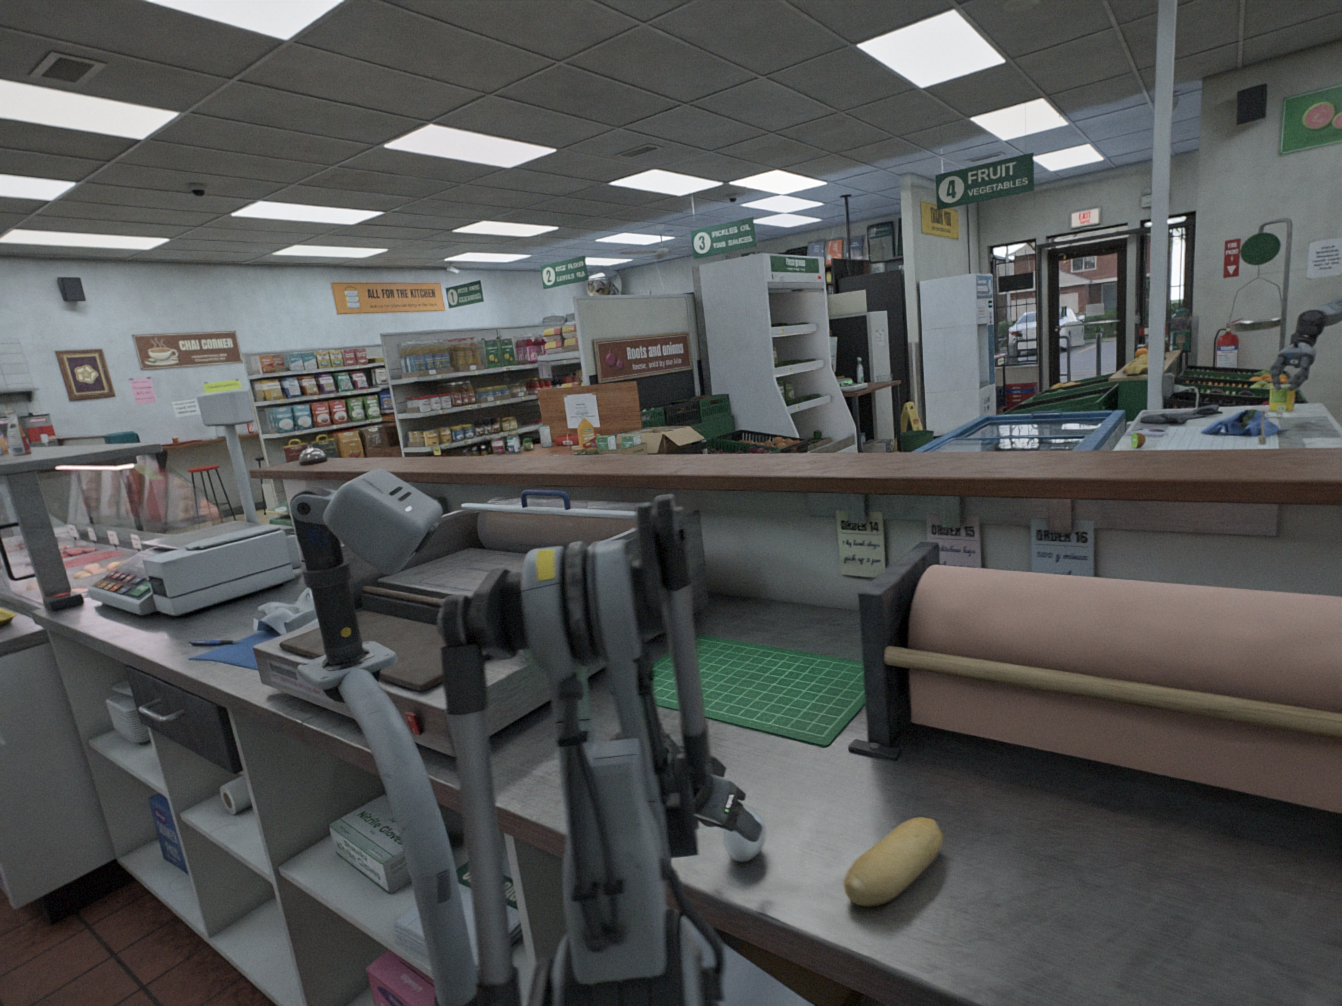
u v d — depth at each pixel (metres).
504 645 0.351
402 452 6.100
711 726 0.986
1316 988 0.532
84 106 4.040
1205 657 0.708
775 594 1.435
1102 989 0.545
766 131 5.958
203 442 8.508
